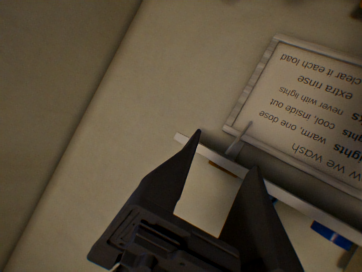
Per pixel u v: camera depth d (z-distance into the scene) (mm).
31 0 503
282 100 571
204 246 97
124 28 770
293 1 603
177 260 89
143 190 99
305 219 529
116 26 737
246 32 637
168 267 94
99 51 728
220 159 399
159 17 746
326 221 333
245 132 592
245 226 144
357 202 499
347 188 492
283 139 558
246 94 594
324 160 522
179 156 128
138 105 730
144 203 94
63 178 798
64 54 631
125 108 746
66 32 606
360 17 544
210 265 91
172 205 101
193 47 688
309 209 343
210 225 602
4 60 515
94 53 715
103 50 740
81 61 689
